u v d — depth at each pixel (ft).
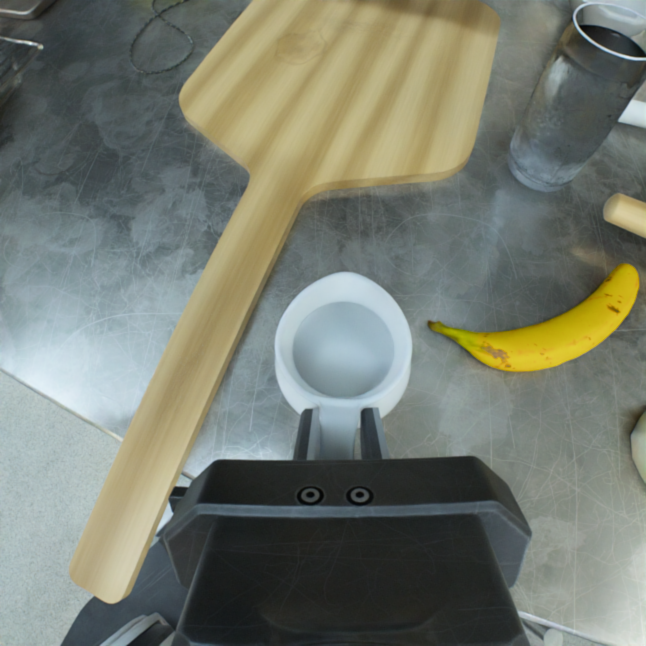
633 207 0.913
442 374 0.923
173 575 2.836
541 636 0.969
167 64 1.400
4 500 3.597
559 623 0.710
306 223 1.093
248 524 0.364
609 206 0.946
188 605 0.286
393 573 0.307
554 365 0.857
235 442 0.892
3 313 1.048
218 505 0.378
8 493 3.622
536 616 0.719
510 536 0.371
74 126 1.310
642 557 0.741
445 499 0.372
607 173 1.113
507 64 1.309
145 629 1.619
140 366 0.969
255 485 0.404
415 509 0.366
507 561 0.383
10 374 0.981
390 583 0.298
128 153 1.236
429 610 0.270
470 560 0.311
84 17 1.593
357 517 0.367
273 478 0.414
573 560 0.753
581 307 0.887
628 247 1.017
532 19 1.412
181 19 1.514
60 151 1.268
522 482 0.822
